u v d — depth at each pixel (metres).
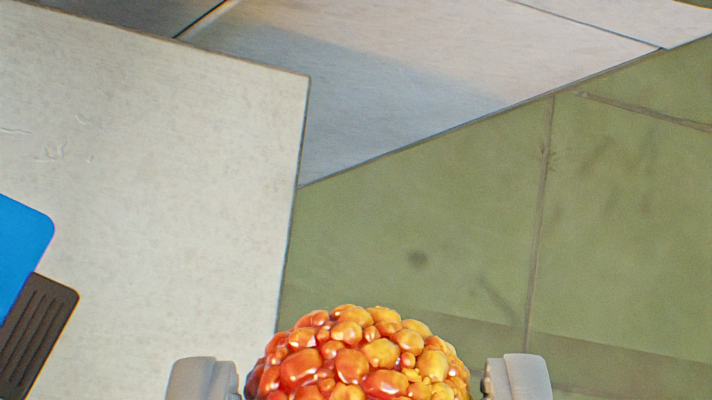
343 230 1.437
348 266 1.437
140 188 0.589
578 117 1.583
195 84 0.604
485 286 1.510
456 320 1.491
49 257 0.570
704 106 1.669
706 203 1.660
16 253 0.537
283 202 0.619
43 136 0.572
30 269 0.537
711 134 1.671
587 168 1.584
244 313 0.607
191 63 0.604
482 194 1.517
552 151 1.564
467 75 0.716
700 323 1.642
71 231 0.575
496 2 0.615
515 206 1.536
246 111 0.614
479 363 1.500
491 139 1.528
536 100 1.559
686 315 1.633
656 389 1.604
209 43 0.708
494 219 1.522
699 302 1.644
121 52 0.590
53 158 0.573
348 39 0.681
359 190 1.449
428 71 0.716
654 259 1.618
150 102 0.594
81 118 0.580
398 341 0.283
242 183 0.611
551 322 1.546
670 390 1.615
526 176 1.545
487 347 1.506
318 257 1.422
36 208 0.569
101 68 0.585
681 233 1.639
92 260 0.578
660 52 1.644
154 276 0.589
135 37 0.593
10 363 0.523
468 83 0.728
